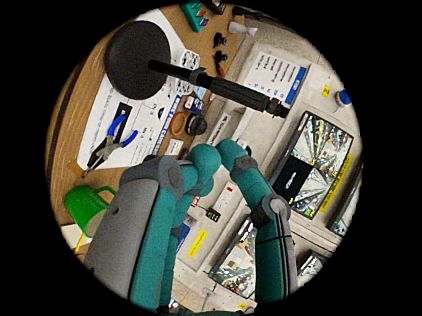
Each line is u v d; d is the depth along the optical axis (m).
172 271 0.075
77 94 0.199
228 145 0.102
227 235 0.697
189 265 0.760
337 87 0.538
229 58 0.632
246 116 0.523
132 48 0.212
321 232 0.568
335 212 0.517
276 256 0.056
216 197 0.713
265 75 0.638
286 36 0.614
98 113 0.251
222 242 0.704
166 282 0.068
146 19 0.222
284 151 0.571
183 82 0.408
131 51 0.214
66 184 0.250
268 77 0.634
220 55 0.508
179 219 0.086
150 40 0.231
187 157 0.081
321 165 0.516
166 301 0.063
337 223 0.491
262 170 0.634
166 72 0.242
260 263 0.058
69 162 0.240
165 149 0.543
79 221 0.235
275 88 0.626
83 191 0.273
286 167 0.556
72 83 0.188
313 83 0.575
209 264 0.725
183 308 8.493
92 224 0.287
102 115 0.261
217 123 0.709
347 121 0.532
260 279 0.054
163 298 0.063
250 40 0.670
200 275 0.741
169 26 0.278
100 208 0.257
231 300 0.688
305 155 0.534
